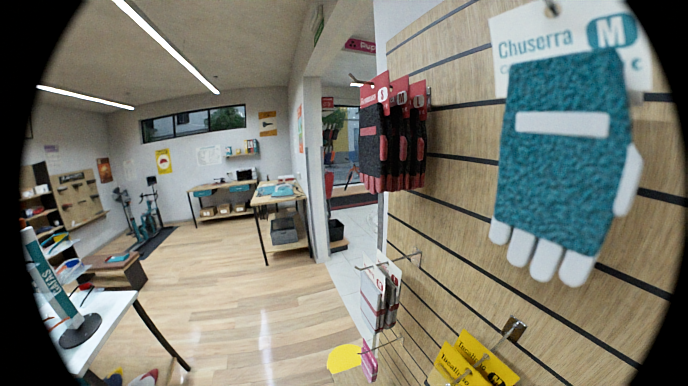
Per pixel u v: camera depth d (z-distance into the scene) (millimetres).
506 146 108
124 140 2584
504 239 117
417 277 430
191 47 1508
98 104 1703
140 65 1382
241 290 1818
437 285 364
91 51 709
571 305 125
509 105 98
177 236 2921
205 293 1671
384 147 269
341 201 4406
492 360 153
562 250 76
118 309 490
